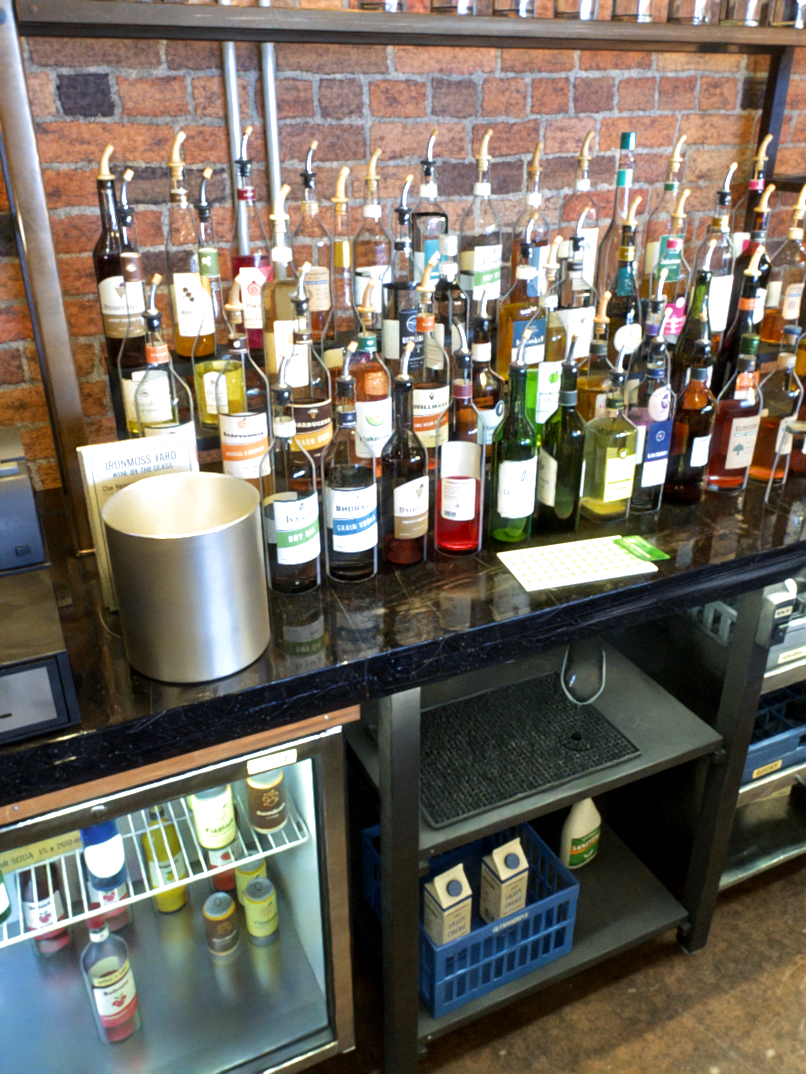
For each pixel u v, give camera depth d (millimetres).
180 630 1089
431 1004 1698
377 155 1558
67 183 1512
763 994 1891
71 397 1338
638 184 2007
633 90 1907
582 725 1734
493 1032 1816
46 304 1271
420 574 1388
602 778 1611
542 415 1579
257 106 1594
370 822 2172
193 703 1093
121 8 1160
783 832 2185
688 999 1881
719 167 2085
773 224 2226
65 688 1024
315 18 1266
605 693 1843
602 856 2072
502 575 1385
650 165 2001
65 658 1009
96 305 1611
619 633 2121
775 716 2020
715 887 1890
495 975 1784
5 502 1127
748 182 2140
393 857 1408
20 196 1203
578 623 1333
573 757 1646
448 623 1258
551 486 1484
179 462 1240
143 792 1208
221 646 1117
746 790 1898
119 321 1448
